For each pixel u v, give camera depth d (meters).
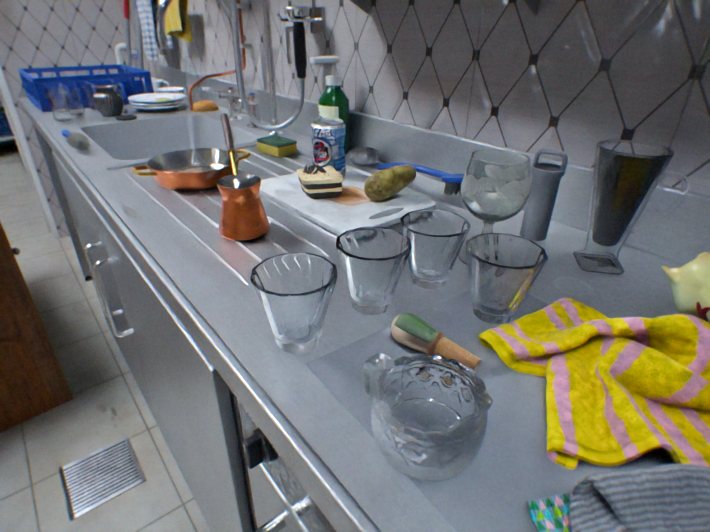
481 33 0.788
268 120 1.456
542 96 0.735
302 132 1.315
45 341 1.451
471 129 0.864
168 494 1.275
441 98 0.899
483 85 0.815
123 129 1.470
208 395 0.602
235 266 0.628
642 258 0.648
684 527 0.292
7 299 1.332
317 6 1.117
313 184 0.800
